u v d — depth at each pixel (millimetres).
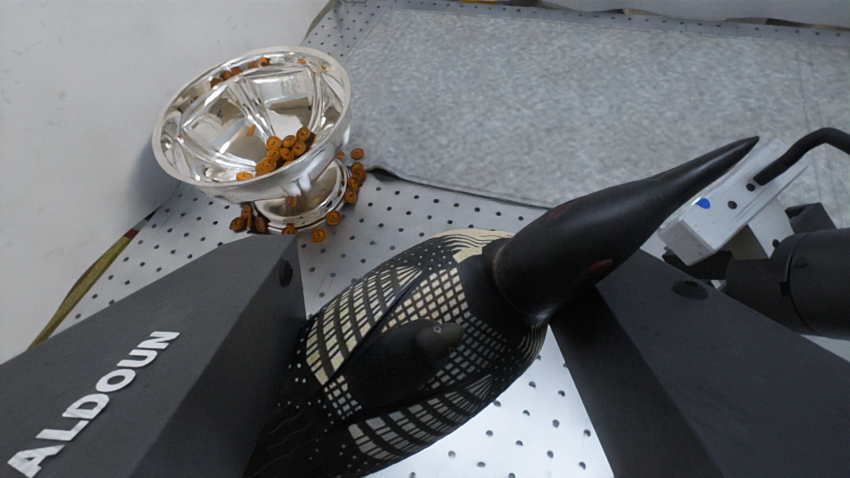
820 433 52
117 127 492
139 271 509
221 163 499
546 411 376
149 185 545
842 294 207
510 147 556
